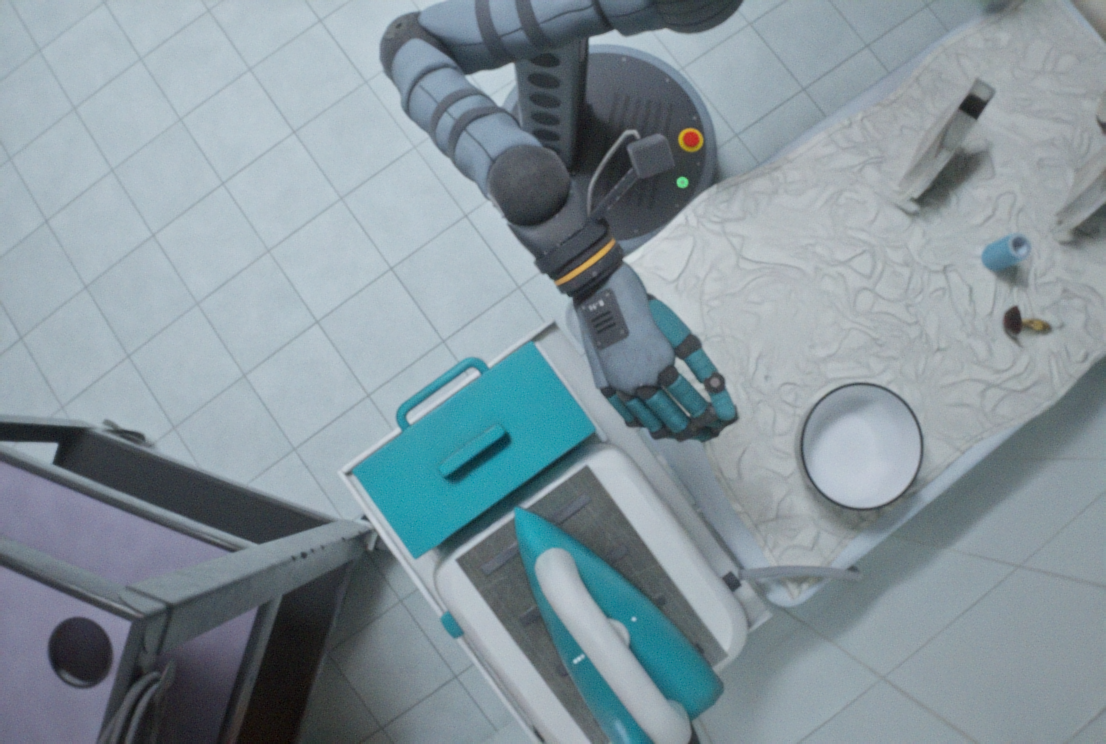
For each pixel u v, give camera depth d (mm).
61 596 732
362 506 917
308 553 1213
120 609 727
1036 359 905
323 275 1828
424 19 752
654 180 1620
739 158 1851
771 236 917
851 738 804
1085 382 1252
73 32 1884
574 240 620
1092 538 821
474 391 780
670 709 649
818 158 925
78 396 1805
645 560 791
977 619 846
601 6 691
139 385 1807
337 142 1855
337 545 1387
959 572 980
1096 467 962
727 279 913
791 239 917
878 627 999
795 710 946
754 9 1883
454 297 1824
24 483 1123
